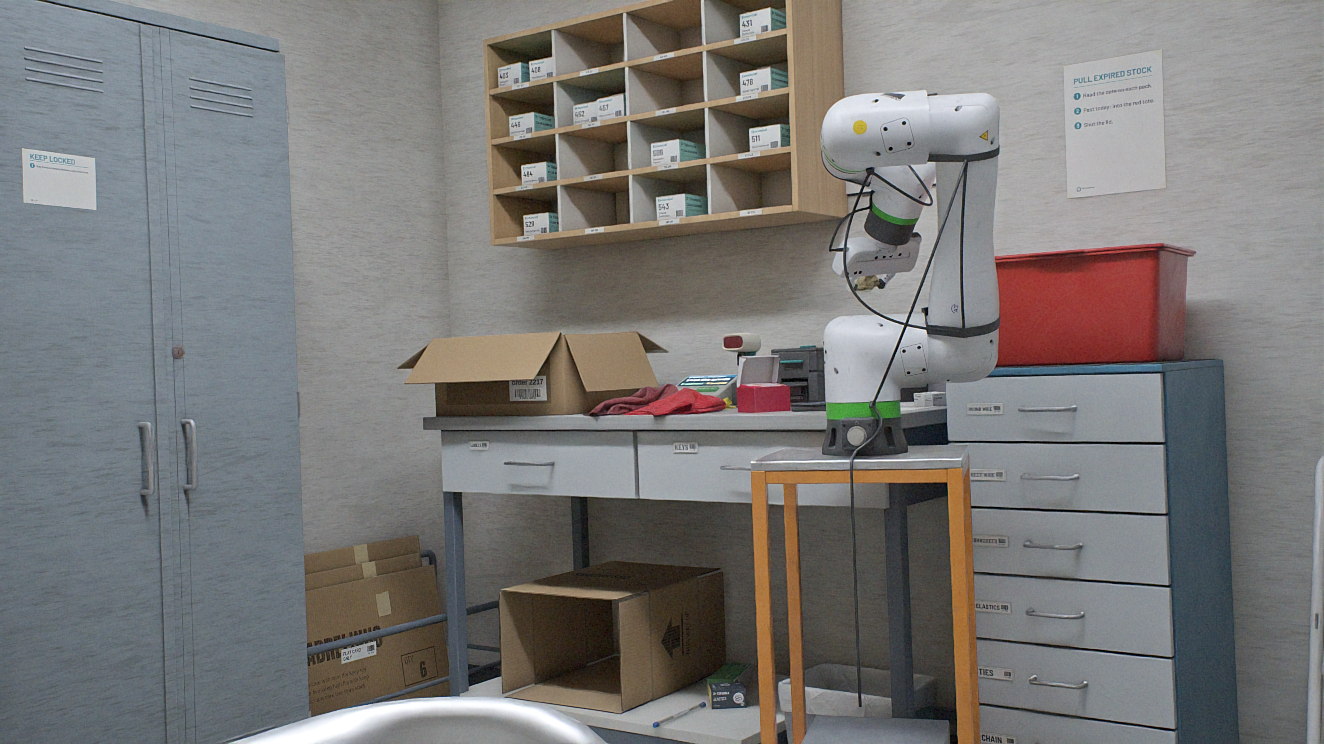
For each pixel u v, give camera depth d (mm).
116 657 2653
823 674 2965
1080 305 2529
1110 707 2420
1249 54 2701
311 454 3602
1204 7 2749
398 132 3901
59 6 2595
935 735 2360
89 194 2632
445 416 3263
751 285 3411
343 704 3491
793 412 2738
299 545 3028
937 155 2179
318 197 3648
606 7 3669
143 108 2736
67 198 2594
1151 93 2813
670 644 3193
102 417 2641
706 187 3477
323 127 3670
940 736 2352
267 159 2986
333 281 3682
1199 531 2527
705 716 2977
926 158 2184
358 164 3770
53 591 2550
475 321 3993
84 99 2631
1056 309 2555
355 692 3531
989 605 2548
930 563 3135
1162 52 2800
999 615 2539
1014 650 2524
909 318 2134
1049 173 2946
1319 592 2332
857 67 3218
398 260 3886
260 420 2949
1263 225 2692
